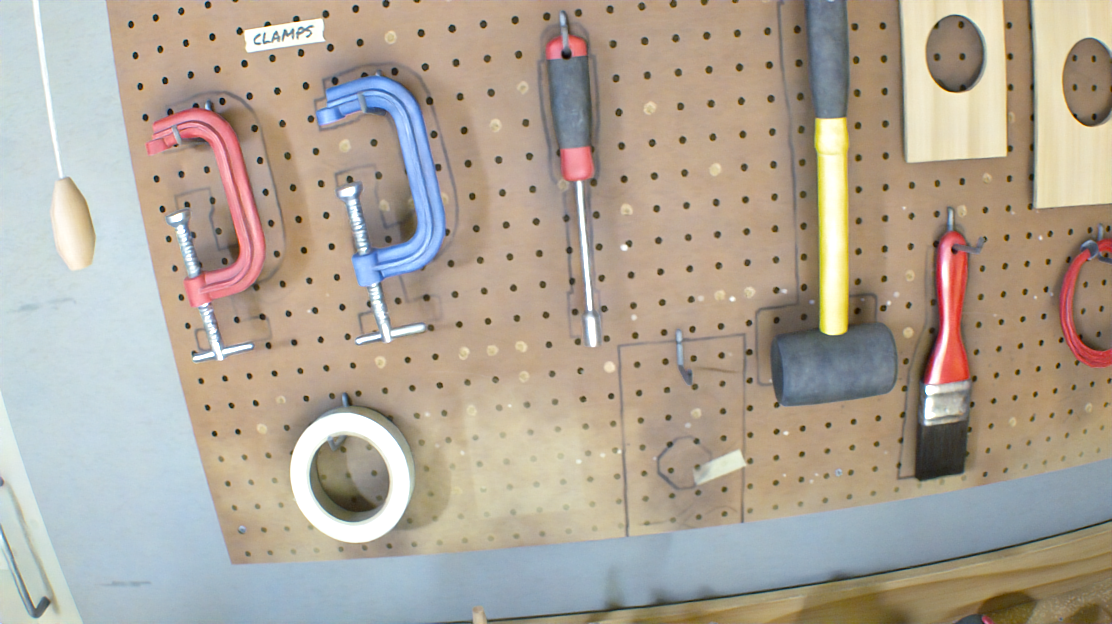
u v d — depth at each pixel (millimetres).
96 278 754
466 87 672
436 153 690
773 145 685
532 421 770
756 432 772
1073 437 776
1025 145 678
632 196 701
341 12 651
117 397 796
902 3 630
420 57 664
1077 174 669
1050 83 645
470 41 660
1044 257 713
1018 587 834
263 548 821
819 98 622
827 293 669
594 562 851
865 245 712
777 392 701
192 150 688
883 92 668
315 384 759
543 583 860
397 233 712
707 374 753
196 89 671
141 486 830
